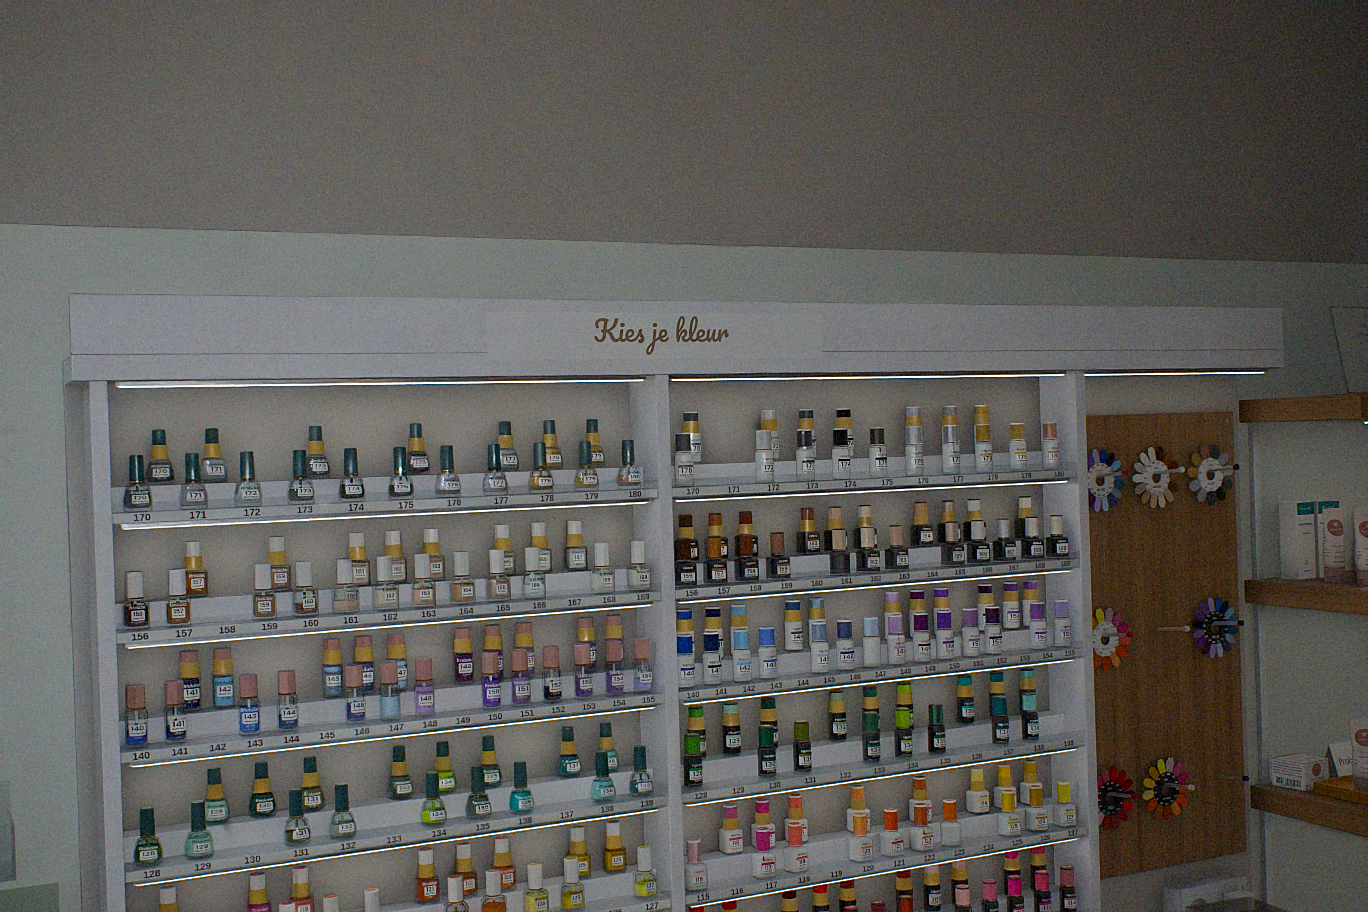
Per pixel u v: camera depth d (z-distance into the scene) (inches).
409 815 80.02
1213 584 105.51
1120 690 101.90
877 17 95.40
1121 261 103.80
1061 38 101.58
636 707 83.81
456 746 82.70
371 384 78.08
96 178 75.73
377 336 76.80
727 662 88.10
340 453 80.15
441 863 82.28
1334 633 112.07
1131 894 102.66
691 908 87.55
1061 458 97.99
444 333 78.29
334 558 79.97
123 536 75.52
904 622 95.10
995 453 96.35
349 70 81.18
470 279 84.10
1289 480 110.28
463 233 83.79
